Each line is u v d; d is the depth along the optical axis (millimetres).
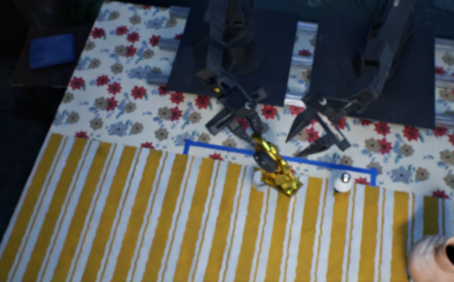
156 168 1295
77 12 2387
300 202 1229
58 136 1359
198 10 1513
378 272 1136
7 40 2150
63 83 1755
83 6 2370
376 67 914
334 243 1173
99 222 1230
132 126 1363
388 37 933
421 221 1190
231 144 1320
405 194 1225
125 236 1209
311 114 961
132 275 1161
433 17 2395
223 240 1191
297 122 969
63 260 1188
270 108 1369
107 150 1329
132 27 1541
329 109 850
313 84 1358
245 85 1368
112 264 1177
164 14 1560
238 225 1208
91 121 1378
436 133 1305
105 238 1209
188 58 1424
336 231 1188
